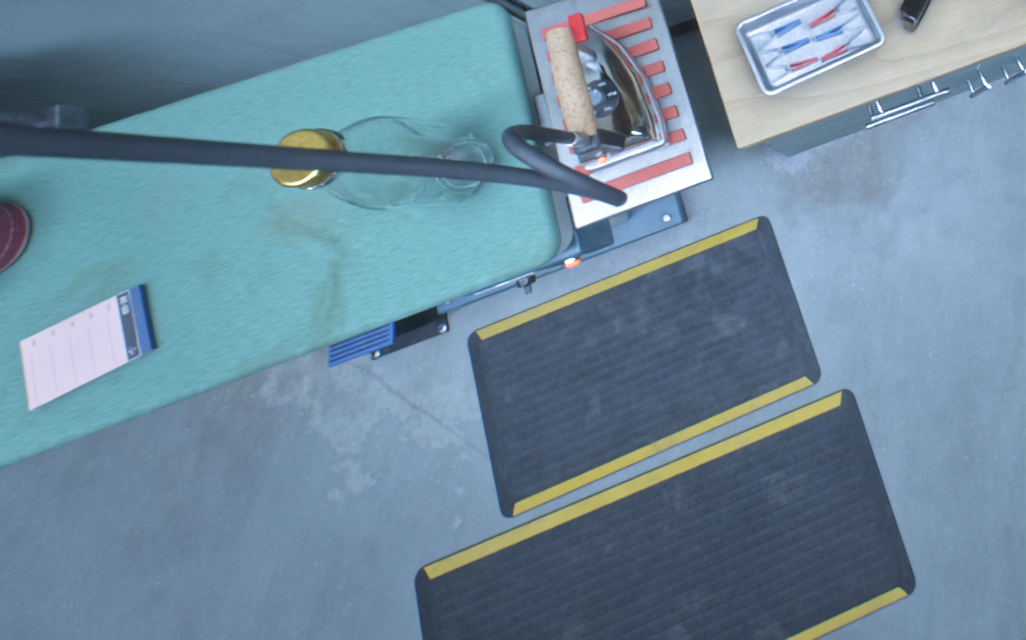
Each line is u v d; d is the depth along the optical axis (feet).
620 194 1.519
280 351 2.212
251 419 4.701
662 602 4.381
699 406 4.740
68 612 4.344
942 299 5.020
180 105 2.460
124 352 2.182
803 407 4.770
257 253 2.305
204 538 4.481
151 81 3.241
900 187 5.270
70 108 2.656
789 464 4.638
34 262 2.285
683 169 2.475
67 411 2.148
